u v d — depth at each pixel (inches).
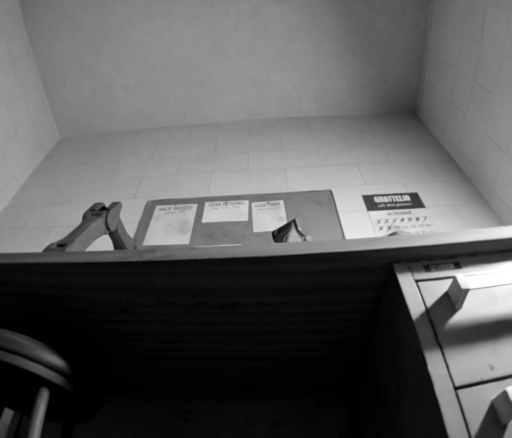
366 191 70.19
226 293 25.07
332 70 90.72
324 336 28.80
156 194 74.00
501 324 18.38
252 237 60.90
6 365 20.29
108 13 79.90
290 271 23.69
